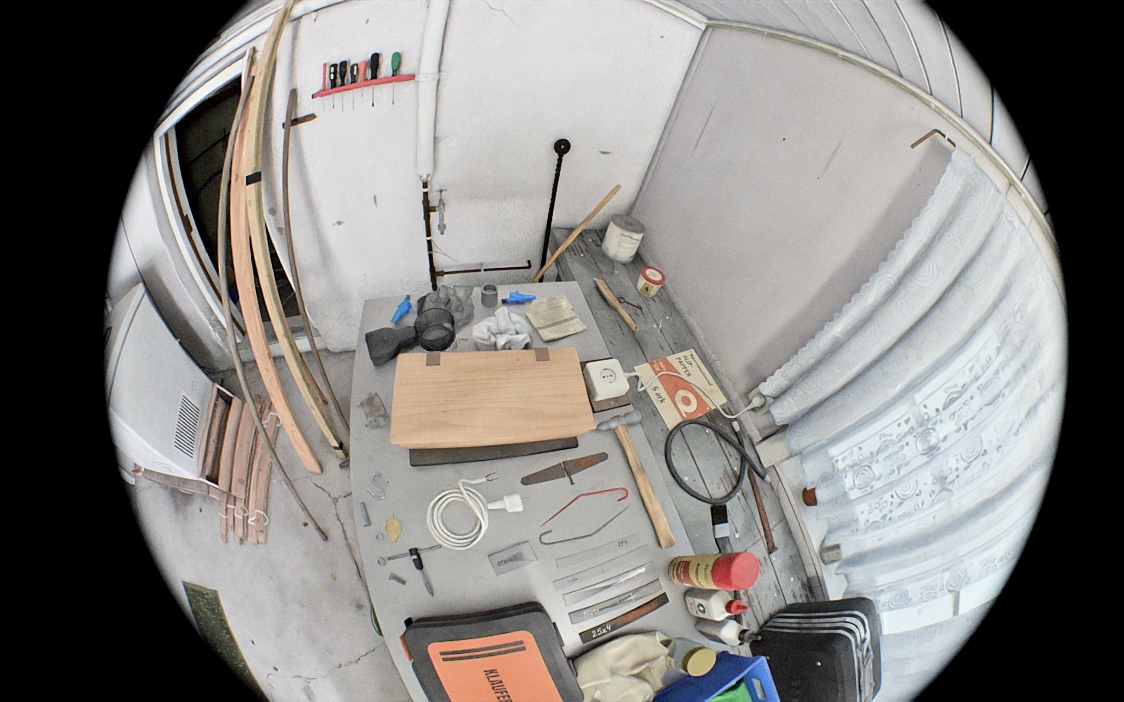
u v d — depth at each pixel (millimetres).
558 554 449
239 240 451
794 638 324
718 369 1016
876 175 380
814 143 507
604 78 799
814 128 487
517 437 488
